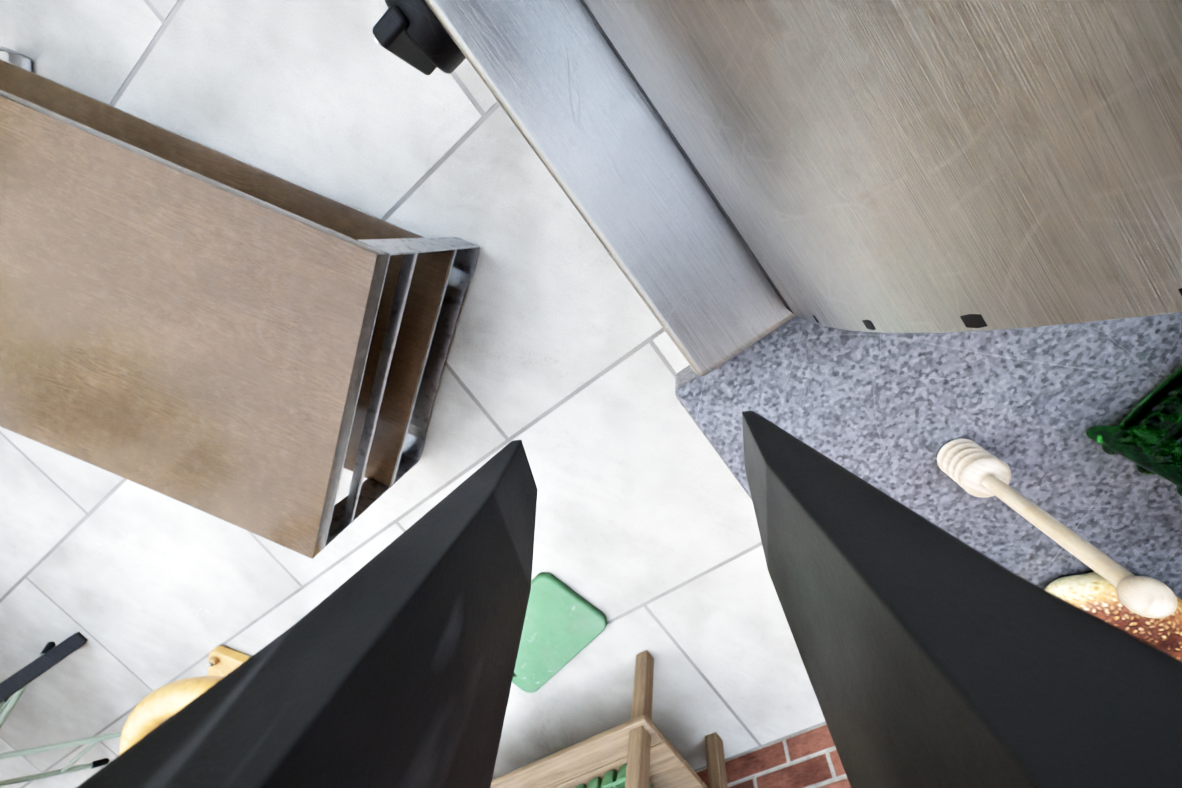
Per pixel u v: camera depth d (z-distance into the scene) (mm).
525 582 70
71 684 1924
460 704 53
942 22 76
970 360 242
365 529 1475
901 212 103
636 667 1414
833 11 88
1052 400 242
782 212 141
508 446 75
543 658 1487
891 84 88
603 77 201
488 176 1111
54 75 1194
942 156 89
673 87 150
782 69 104
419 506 1419
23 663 1927
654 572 1366
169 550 1627
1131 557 259
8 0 1156
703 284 219
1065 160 75
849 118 99
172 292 821
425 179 1136
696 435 1225
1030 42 70
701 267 217
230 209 761
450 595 52
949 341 241
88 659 1862
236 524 958
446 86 1067
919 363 246
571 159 212
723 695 1461
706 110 140
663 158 206
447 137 1099
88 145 764
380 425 1166
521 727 1631
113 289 836
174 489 954
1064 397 241
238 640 1711
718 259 215
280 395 851
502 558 63
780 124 116
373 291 779
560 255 1141
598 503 1326
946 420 252
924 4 76
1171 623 243
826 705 53
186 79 1148
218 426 892
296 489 909
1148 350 229
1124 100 67
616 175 211
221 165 1031
